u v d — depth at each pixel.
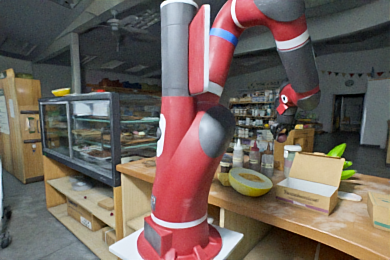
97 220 1.867
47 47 6.833
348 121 12.006
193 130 0.468
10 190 3.073
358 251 0.555
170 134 0.470
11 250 1.853
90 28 5.842
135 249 0.512
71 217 2.098
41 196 2.837
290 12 0.548
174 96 0.464
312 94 0.737
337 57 10.032
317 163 0.836
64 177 2.364
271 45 6.969
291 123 1.035
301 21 0.572
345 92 9.939
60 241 1.891
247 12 0.603
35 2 4.746
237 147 1.171
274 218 0.681
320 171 0.814
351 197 0.804
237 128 5.601
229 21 0.659
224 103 14.198
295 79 0.698
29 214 2.376
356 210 0.723
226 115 0.486
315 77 0.692
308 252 0.908
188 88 0.468
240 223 0.943
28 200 2.724
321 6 5.539
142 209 1.411
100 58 8.283
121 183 1.343
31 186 3.199
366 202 0.789
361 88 9.588
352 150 6.152
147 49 7.773
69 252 1.750
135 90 7.948
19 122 3.158
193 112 0.481
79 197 1.838
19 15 5.218
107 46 7.185
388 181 0.988
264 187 0.791
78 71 5.837
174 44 0.451
